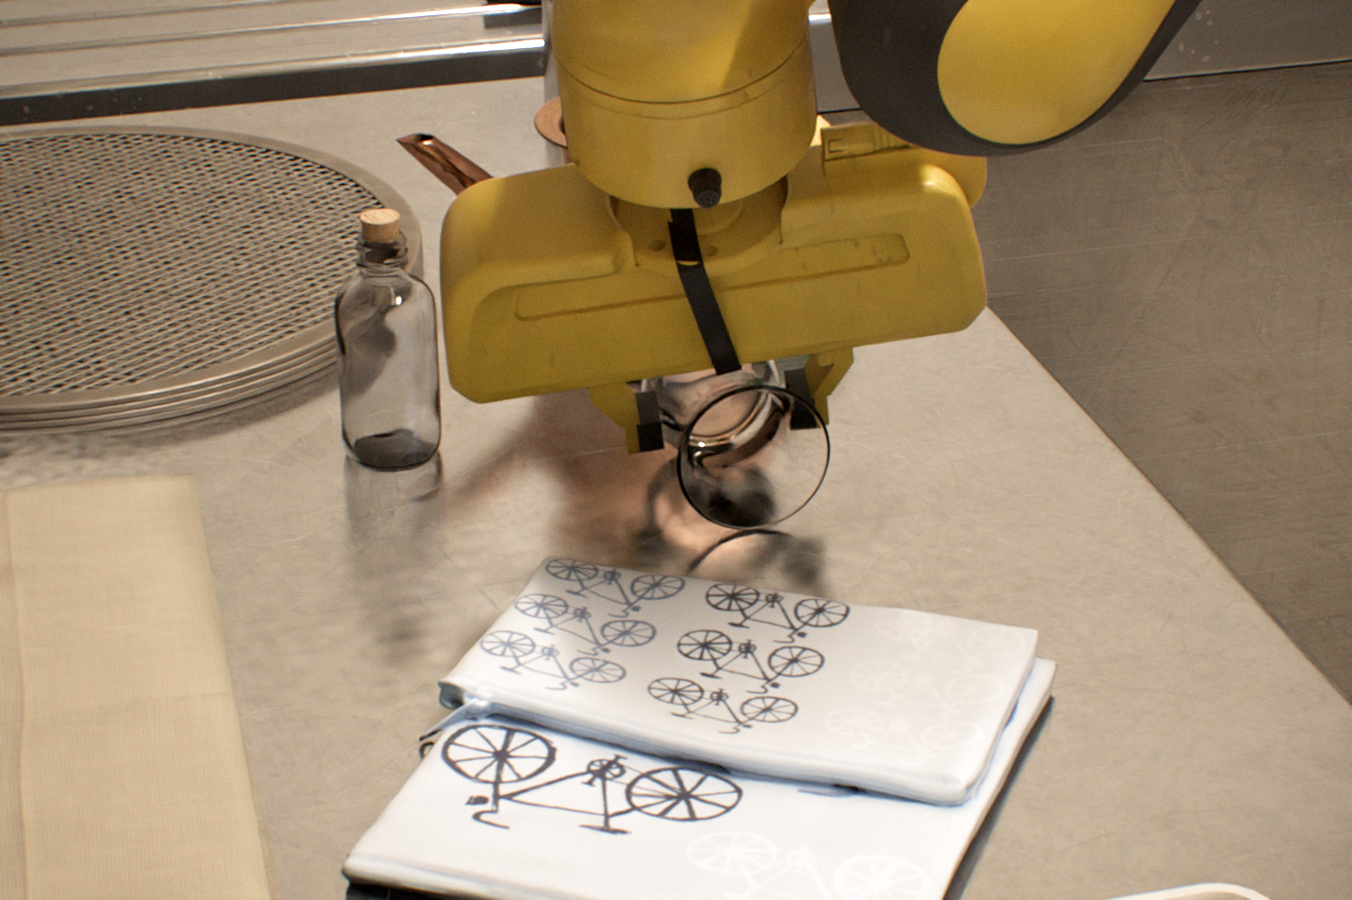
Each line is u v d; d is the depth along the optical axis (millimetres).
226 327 1209
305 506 1087
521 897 843
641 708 924
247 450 1131
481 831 872
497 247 998
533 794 893
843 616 973
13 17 1622
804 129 966
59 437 1142
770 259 1016
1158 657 982
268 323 1222
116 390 1150
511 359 1031
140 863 862
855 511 1081
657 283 1018
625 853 859
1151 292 1768
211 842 871
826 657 954
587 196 1012
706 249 1000
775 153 956
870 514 1079
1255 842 882
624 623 979
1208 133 1729
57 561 1035
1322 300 1804
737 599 986
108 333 1204
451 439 1138
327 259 1293
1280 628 1000
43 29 1612
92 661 971
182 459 1124
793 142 961
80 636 986
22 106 1507
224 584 1033
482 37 1569
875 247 1018
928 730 912
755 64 927
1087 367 1780
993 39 825
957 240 1016
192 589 1013
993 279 1734
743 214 1010
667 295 1022
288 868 873
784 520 1075
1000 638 960
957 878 866
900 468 1113
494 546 1058
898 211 1003
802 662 952
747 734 910
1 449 1133
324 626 1005
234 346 1200
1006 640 959
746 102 934
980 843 882
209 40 1593
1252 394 1821
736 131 940
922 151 1004
